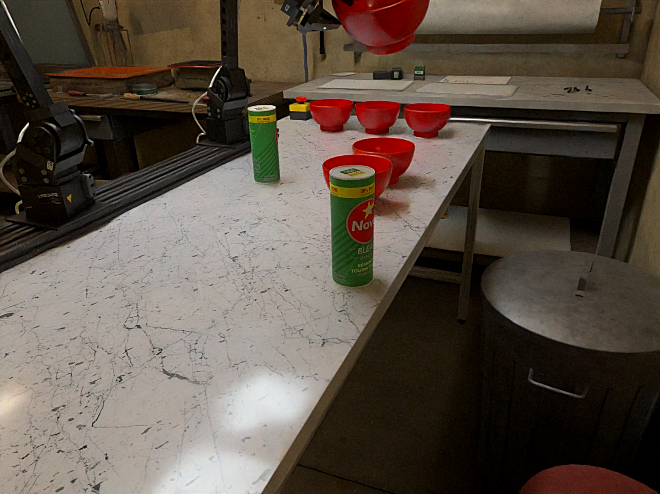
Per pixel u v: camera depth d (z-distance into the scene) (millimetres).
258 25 2864
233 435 535
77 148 987
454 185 1249
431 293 2344
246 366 635
